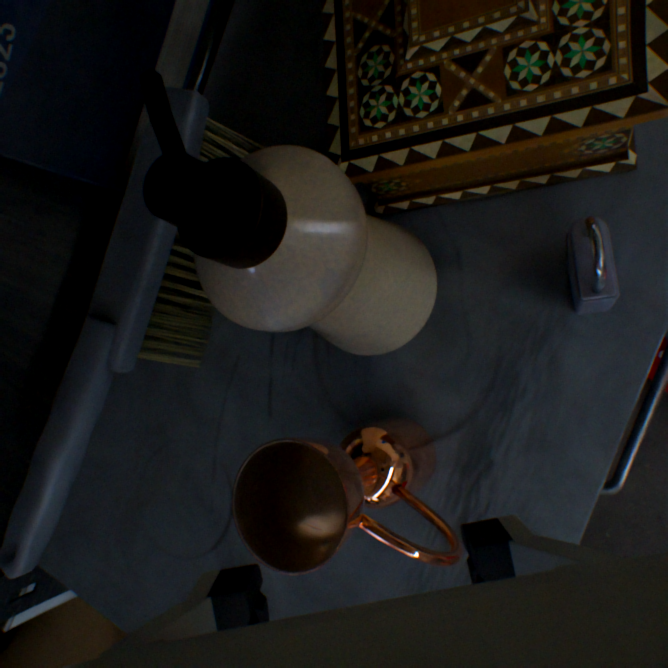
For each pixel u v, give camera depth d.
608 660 0.069
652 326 0.249
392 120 0.236
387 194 0.286
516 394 0.269
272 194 0.161
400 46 0.233
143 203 0.295
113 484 0.362
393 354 0.295
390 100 0.235
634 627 0.074
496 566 0.124
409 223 0.299
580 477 0.255
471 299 0.282
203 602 0.124
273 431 0.319
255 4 0.354
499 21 0.213
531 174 0.269
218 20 0.365
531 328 0.269
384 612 0.088
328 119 0.253
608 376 0.254
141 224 0.294
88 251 0.391
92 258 0.389
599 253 0.196
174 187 0.140
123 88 0.350
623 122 0.208
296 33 0.340
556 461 0.259
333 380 0.308
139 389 0.361
